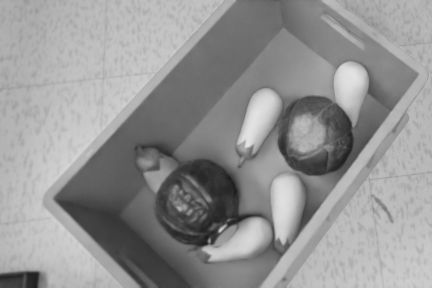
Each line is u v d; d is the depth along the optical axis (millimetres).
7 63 1148
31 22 1182
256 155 1070
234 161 1066
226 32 941
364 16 1191
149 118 891
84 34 1173
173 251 1006
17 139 1090
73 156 1079
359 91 981
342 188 790
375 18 1190
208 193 887
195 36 874
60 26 1179
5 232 1027
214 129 1089
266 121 1031
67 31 1175
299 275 1003
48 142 1089
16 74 1139
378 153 1073
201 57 918
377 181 1065
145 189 1046
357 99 995
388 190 1059
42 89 1128
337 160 936
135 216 1028
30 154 1080
